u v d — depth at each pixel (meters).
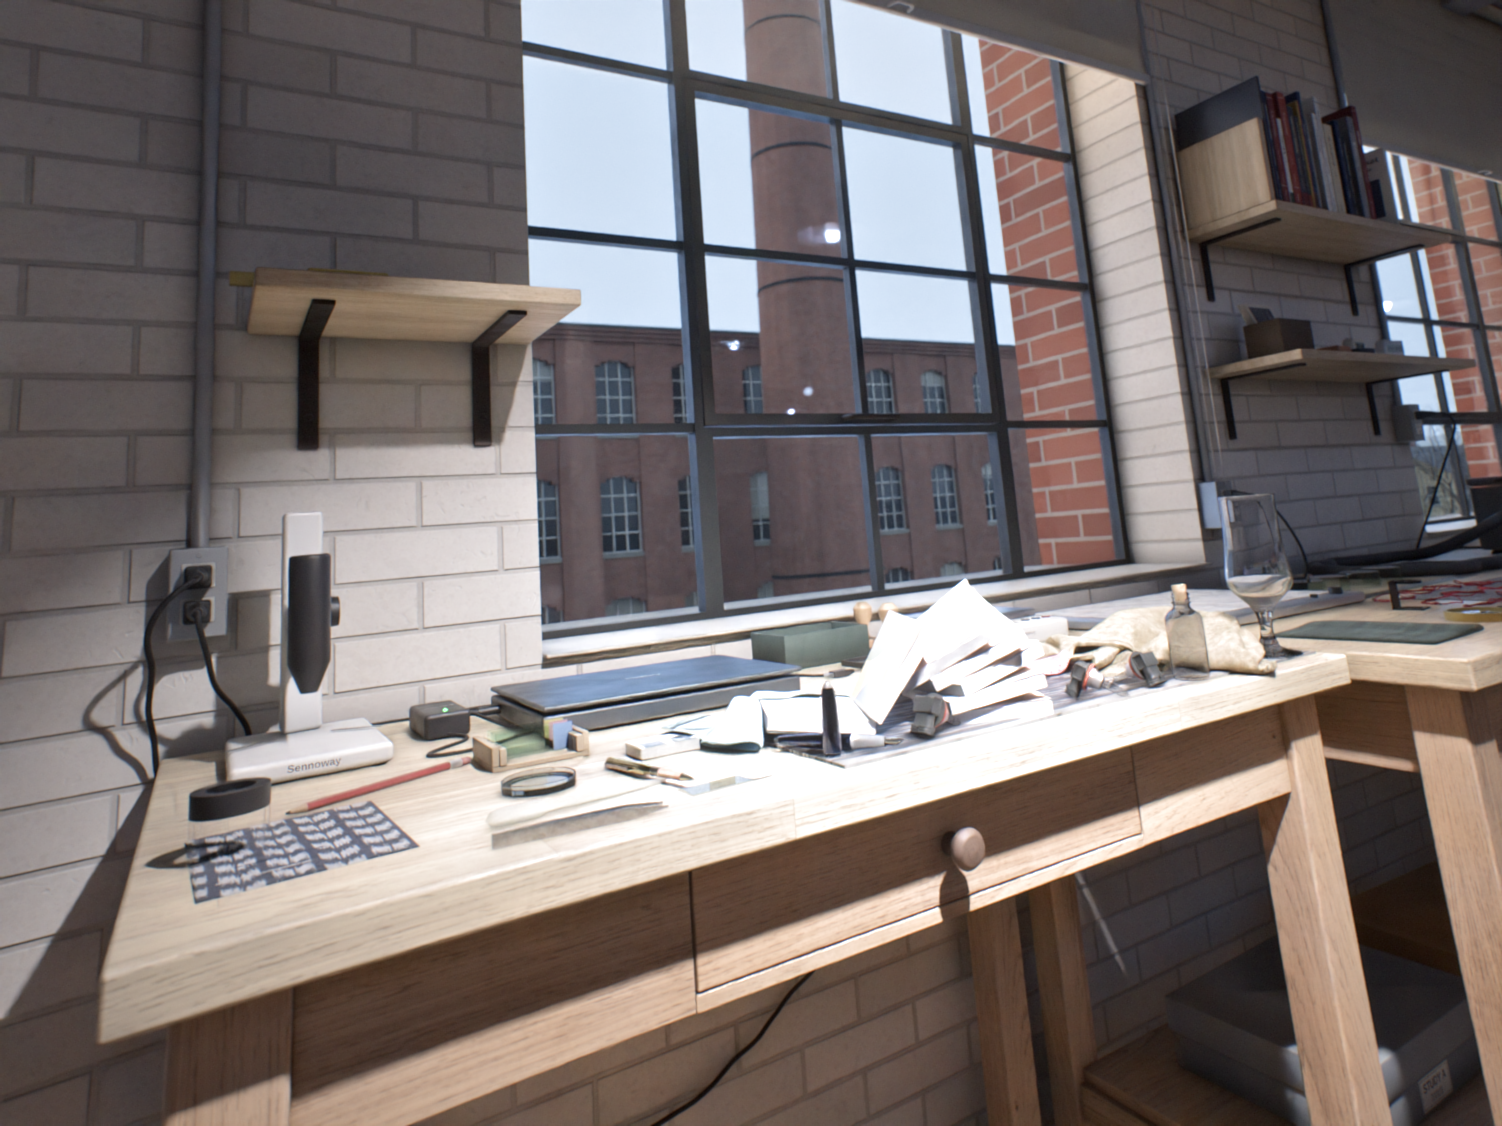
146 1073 1.021
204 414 1.139
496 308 1.166
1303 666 1.074
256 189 1.232
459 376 1.325
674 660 1.413
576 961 0.647
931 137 2.188
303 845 0.677
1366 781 2.267
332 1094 0.564
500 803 0.750
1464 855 1.061
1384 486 2.560
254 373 1.192
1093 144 2.401
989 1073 1.489
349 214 1.287
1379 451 2.580
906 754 0.806
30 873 1.001
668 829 0.657
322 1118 0.559
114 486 1.096
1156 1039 1.597
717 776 0.782
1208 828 1.952
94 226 1.133
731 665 1.201
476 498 1.306
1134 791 0.953
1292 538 2.294
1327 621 1.375
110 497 1.092
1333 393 2.512
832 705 0.811
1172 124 2.350
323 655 0.961
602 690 1.068
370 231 1.298
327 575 0.979
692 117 1.851
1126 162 2.313
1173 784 0.984
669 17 1.870
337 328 1.201
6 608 1.028
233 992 0.516
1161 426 2.211
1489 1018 1.042
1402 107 3.000
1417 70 3.109
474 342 1.326
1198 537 2.121
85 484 1.083
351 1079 0.570
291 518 1.057
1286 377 2.344
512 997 0.622
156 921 0.557
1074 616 1.574
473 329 1.264
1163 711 0.939
